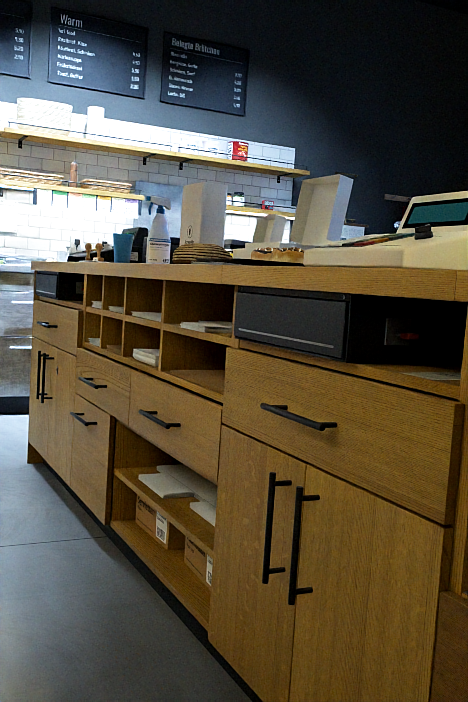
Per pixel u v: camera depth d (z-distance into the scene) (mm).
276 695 1393
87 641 1844
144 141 5459
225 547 1596
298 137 5999
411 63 6387
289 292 1383
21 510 2805
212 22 5582
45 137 4915
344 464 1210
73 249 5323
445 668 997
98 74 5260
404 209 6391
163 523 2183
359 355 1228
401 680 1076
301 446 1329
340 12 6038
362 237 1594
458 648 976
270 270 1399
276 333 1411
